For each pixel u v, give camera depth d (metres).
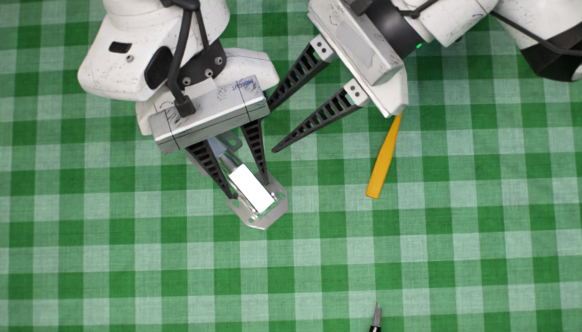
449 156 1.046
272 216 0.755
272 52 1.068
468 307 1.015
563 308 1.015
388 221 1.033
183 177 1.041
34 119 1.054
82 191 1.038
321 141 1.049
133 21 0.579
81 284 1.019
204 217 1.033
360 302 1.016
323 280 1.021
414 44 0.690
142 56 0.571
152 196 1.037
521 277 1.022
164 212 1.034
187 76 0.632
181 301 1.016
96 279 1.020
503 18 0.726
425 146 1.048
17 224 1.031
